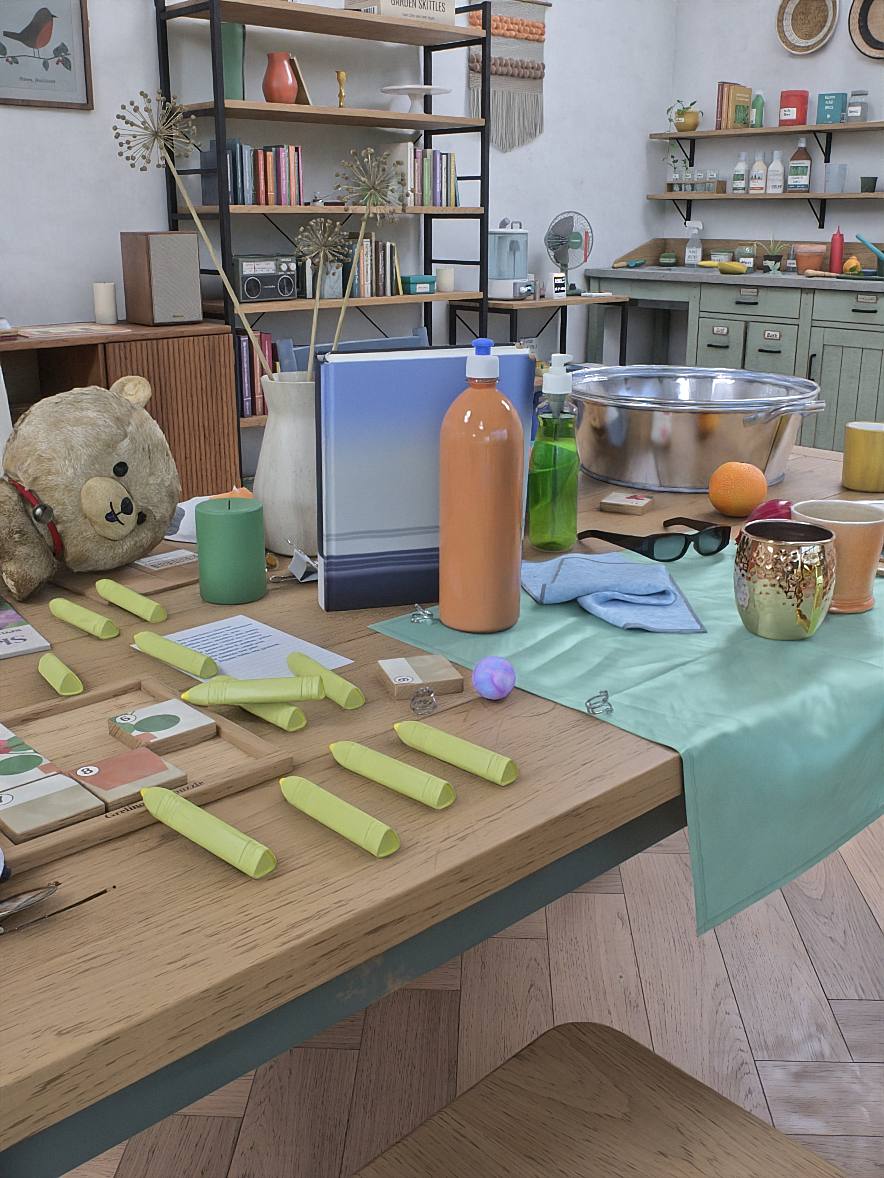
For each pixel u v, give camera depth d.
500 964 1.835
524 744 0.883
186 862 0.721
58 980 0.608
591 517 1.546
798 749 0.936
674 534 1.331
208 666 1.007
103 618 1.101
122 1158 1.449
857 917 1.955
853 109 4.806
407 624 1.136
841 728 0.959
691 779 0.879
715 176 5.385
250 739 0.861
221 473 3.789
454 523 1.081
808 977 1.801
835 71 4.972
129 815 0.752
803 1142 1.475
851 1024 1.694
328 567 1.154
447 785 0.786
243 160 3.765
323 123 4.257
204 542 1.183
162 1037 0.590
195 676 1.011
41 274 3.718
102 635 1.097
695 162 5.581
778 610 1.071
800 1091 1.563
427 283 4.407
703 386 1.960
